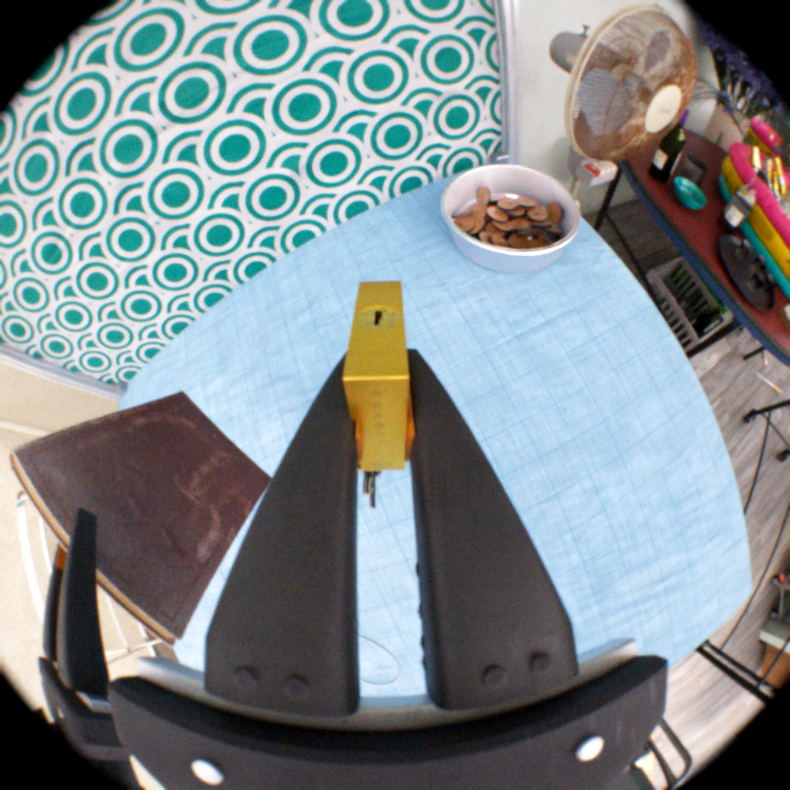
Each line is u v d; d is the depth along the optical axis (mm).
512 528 57
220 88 194
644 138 322
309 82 241
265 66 194
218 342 512
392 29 190
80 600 56
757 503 714
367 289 95
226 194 351
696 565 230
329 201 454
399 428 80
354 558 56
